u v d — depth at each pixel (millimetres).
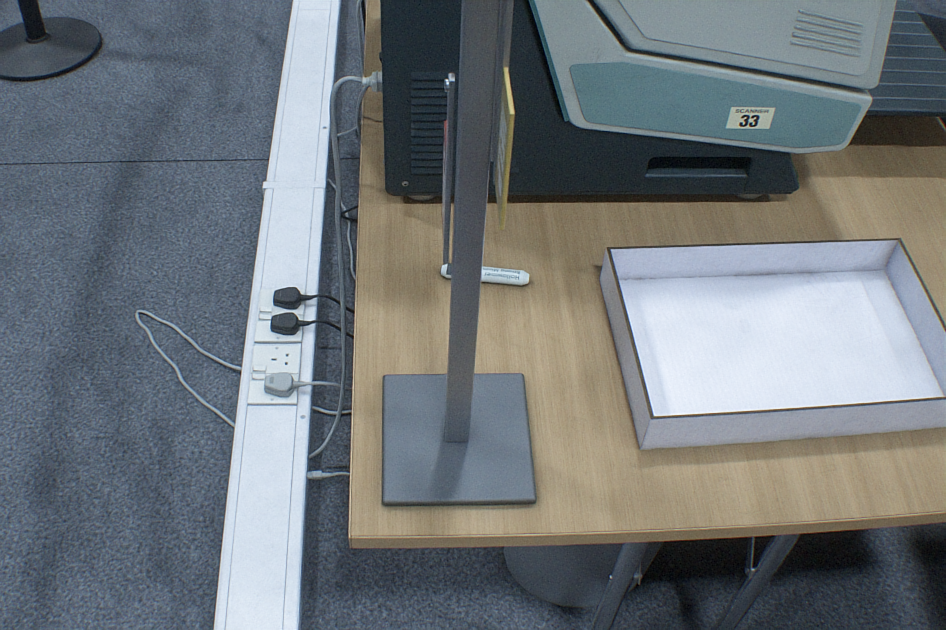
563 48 1126
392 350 1153
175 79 2757
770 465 1037
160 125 2609
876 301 1199
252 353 2010
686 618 1643
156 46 2878
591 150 1246
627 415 1087
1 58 2800
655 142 1237
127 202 2396
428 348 1155
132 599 1667
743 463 1040
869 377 1114
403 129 1218
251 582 1650
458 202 794
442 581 1702
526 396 1106
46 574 1696
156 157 2516
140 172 2475
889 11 1084
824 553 1724
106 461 1873
